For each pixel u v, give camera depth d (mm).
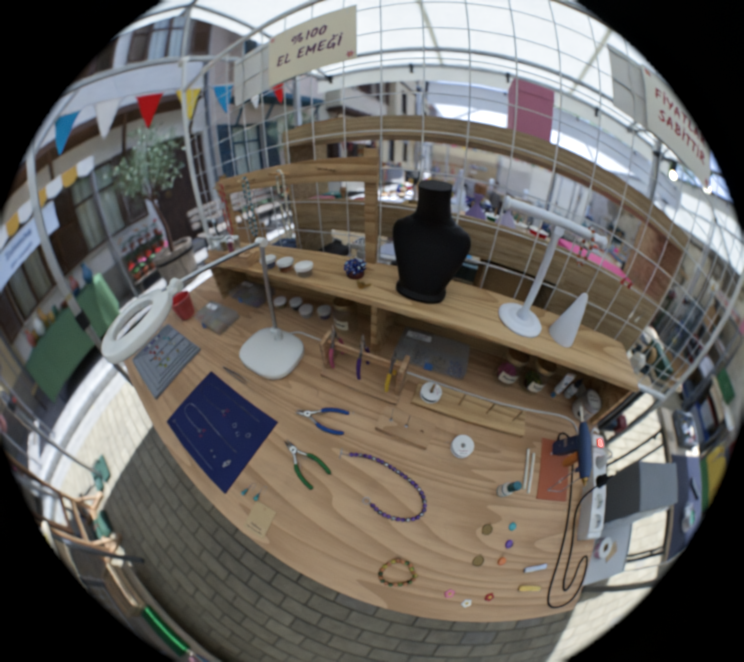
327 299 769
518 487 278
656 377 417
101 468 561
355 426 462
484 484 345
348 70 968
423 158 1757
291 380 550
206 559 492
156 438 956
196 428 418
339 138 497
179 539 521
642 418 404
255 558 585
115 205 1570
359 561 248
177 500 702
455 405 478
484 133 340
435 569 226
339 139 525
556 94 517
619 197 232
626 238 2609
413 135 416
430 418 472
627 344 411
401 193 2268
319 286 508
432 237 397
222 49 1161
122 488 575
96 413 900
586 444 258
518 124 299
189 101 433
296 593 473
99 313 1179
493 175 4429
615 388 328
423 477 373
